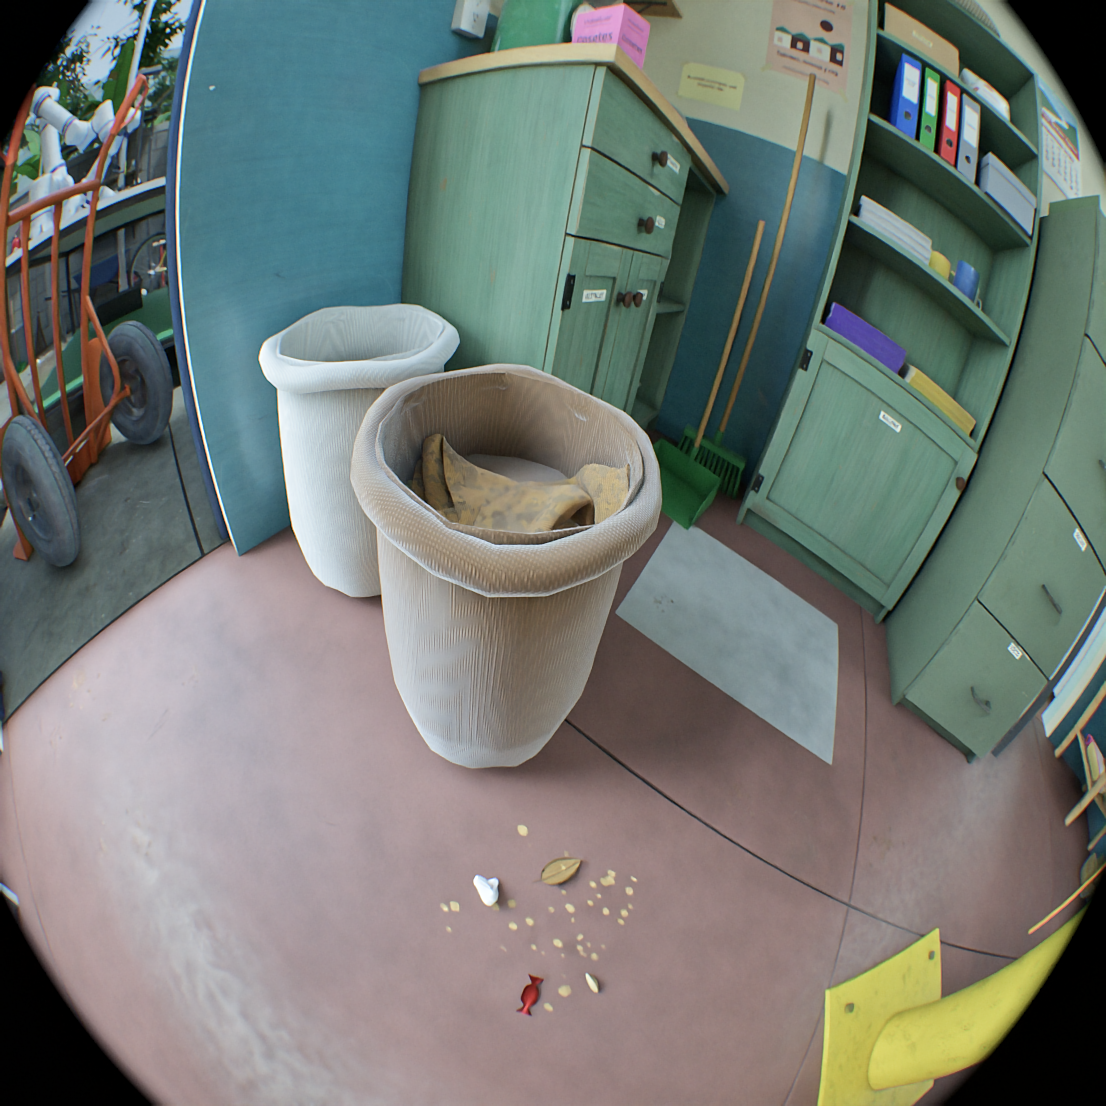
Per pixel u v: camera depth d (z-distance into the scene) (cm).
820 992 27.8
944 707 60.6
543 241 57.5
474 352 75.3
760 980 32.3
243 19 20.4
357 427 51.8
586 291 65.8
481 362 75.1
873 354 76.4
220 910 26.2
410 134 61.6
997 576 45.5
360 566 63.8
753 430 132.0
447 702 40.7
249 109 32.9
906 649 77.0
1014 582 41.9
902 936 29.8
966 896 28.5
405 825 46.0
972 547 58.2
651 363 143.8
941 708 61.3
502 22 47.2
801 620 91.9
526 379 52.9
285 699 53.5
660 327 136.1
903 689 70.6
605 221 59.1
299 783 45.0
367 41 41.0
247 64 27.1
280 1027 18.2
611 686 70.3
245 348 55.7
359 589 67.5
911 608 82.3
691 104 95.6
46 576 39.8
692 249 117.3
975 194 36.6
